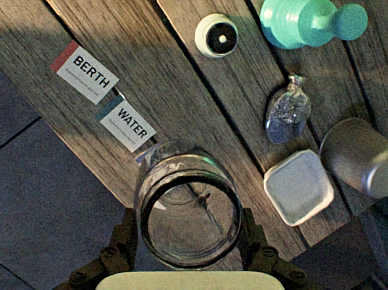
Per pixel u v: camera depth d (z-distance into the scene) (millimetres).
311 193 718
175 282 172
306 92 618
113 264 194
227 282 173
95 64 517
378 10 581
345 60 608
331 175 750
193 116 589
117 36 509
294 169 681
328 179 676
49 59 501
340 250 1062
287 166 674
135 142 584
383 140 593
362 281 1239
